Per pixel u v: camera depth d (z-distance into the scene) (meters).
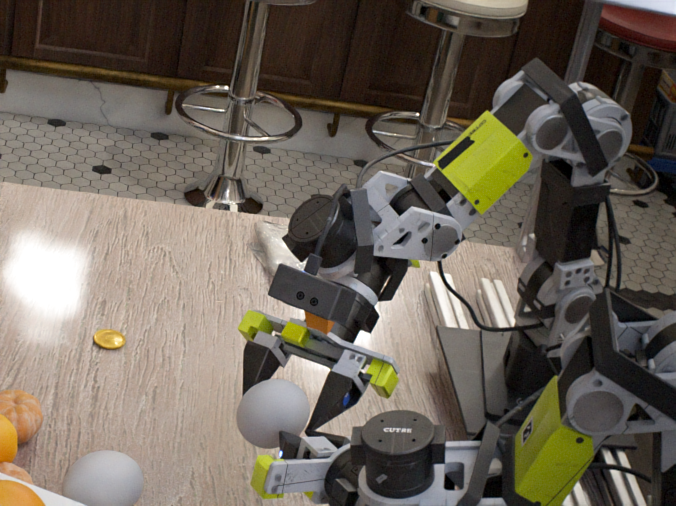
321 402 1.121
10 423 1.161
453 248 1.168
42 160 3.515
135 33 3.621
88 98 3.736
